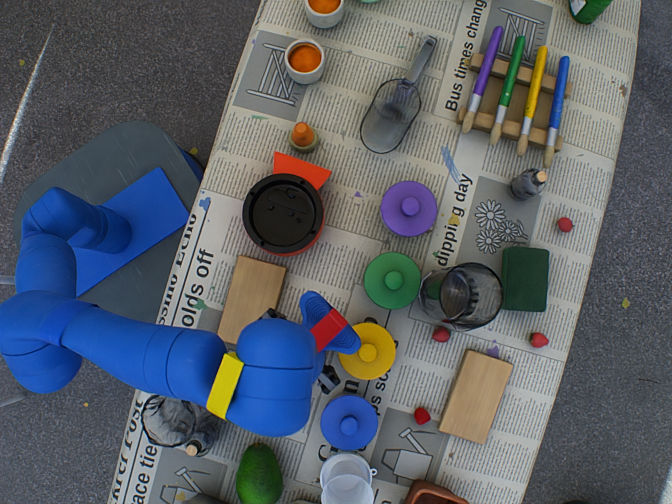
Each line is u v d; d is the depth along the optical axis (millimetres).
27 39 1609
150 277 1255
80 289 1243
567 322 836
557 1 875
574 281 841
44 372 587
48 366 586
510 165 854
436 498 812
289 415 469
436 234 847
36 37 1609
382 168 854
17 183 1575
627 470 1508
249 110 861
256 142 858
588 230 846
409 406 828
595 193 851
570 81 864
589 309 1543
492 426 825
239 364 476
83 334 539
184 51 1601
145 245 1250
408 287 787
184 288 842
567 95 844
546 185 852
